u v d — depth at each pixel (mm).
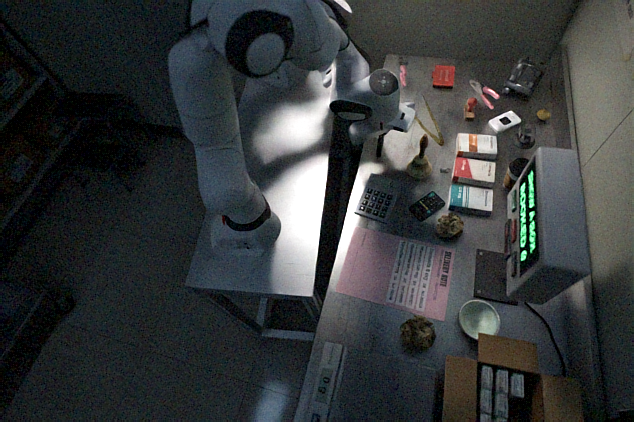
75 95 2269
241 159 805
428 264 996
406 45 1503
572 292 878
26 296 1738
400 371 820
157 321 1908
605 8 1002
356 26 1490
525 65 1225
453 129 1227
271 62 556
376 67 1640
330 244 2010
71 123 2544
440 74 1351
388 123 954
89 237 2249
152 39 2210
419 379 806
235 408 1645
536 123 1195
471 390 734
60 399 1764
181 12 2422
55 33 2013
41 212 2408
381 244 1045
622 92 845
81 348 1885
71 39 2020
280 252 1061
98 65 2156
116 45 1965
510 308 910
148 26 2161
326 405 816
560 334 864
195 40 578
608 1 991
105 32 1902
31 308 1766
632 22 851
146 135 2657
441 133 1225
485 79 1328
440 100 1303
